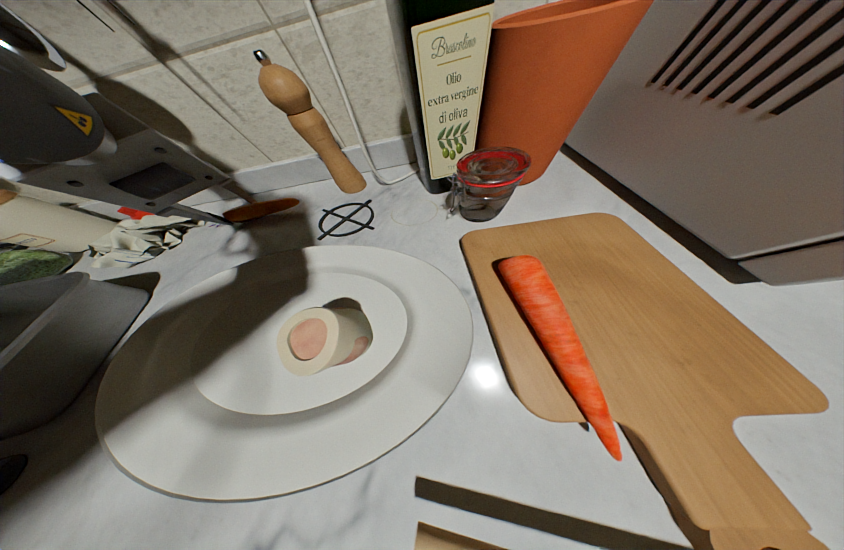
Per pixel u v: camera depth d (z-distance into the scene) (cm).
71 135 9.3
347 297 17.7
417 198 25.9
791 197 10.6
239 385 14.7
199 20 16.6
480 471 10.5
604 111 19.4
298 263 19.4
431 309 14.1
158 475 10.9
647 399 10.0
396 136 27.9
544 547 8.8
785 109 10.2
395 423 10.5
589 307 13.0
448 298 14.2
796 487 8.6
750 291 13.2
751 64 10.9
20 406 14.6
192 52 18.3
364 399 11.7
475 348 14.1
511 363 11.9
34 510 12.9
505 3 17.3
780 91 10.3
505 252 16.7
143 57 18.4
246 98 22.2
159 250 28.4
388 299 16.8
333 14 16.9
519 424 11.3
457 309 13.6
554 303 11.2
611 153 19.7
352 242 22.9
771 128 10.8
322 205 28.8
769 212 11.4
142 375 15.0
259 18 16.8
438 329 13.1
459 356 11.8
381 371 13.5
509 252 16.7
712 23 11.9
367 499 10.6
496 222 20.9
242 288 19.4
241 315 18.5
